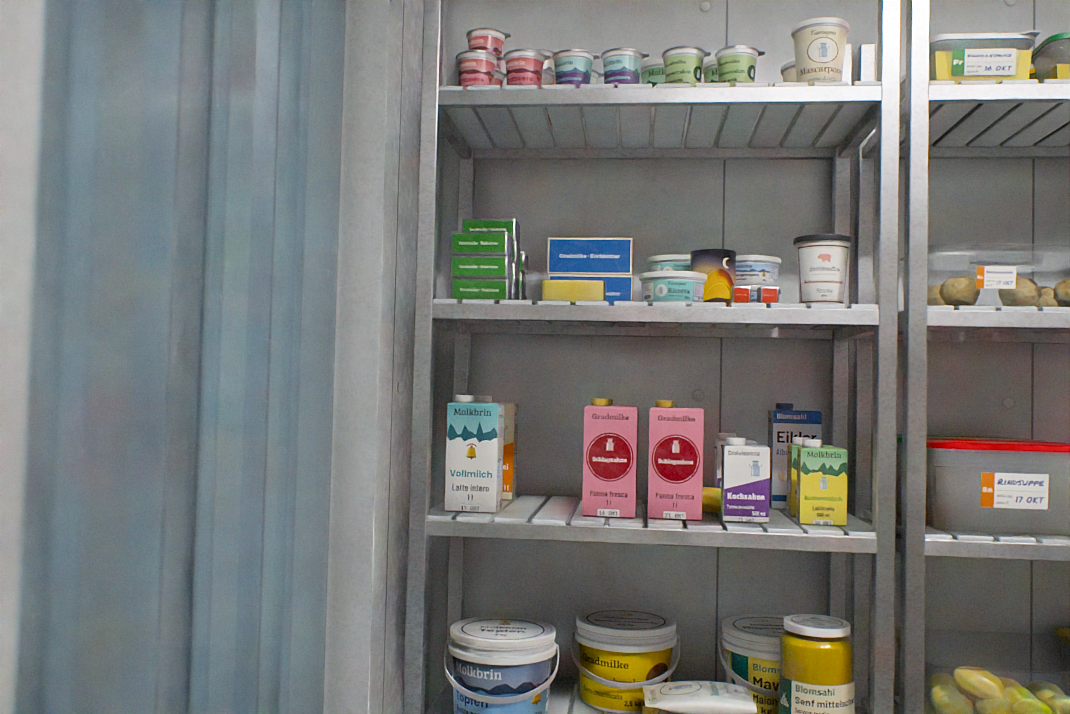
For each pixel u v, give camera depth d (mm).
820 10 1924
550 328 1913
